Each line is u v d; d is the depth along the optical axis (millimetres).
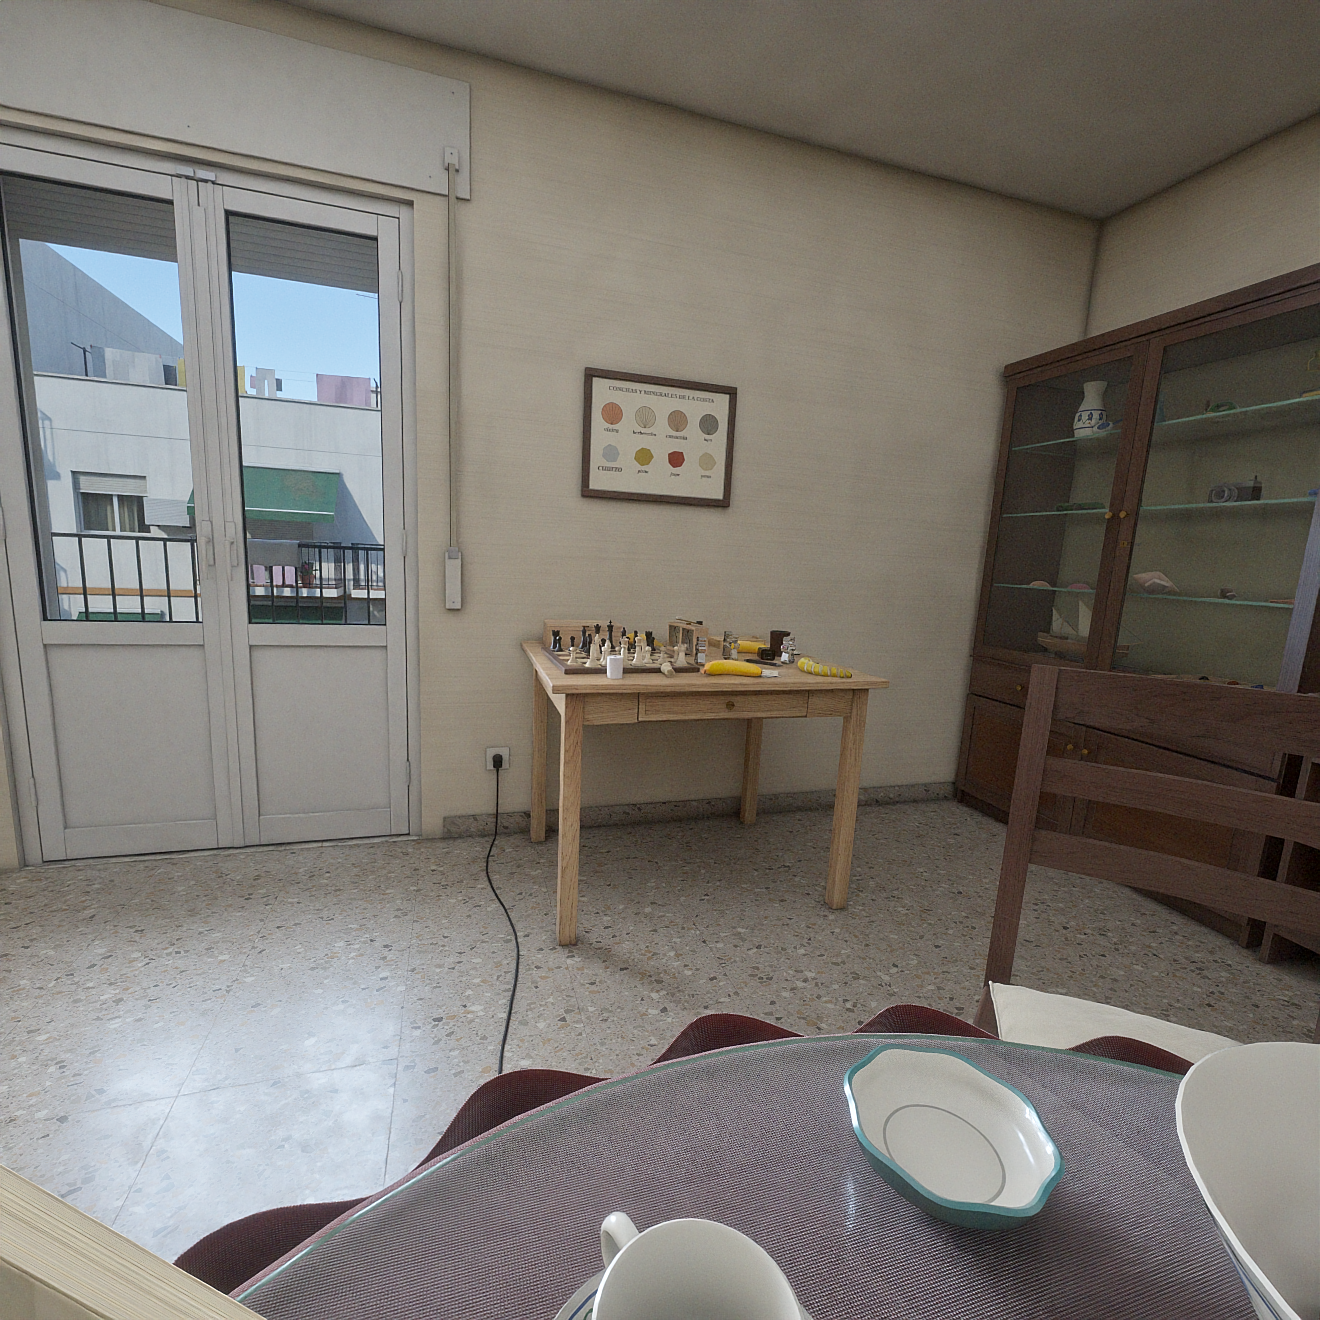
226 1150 1159
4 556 1935
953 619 2957
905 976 1747
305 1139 1188
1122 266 2731
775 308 2463
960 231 2632
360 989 1591
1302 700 816
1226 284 2364
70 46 1754
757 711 1866
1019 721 2723
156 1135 1181
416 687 2347
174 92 1833
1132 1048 504
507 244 2158
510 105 2091
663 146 2247
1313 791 1807
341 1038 1432
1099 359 2372
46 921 1802
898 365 2655
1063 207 2727
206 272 1955
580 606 2442
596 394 2316
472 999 1576
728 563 2587
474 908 1972
